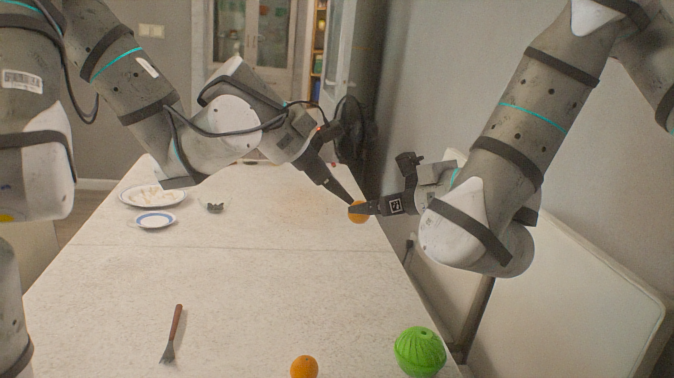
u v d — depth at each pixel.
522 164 0.621
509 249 0.687
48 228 1.629
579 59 0.606
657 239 0.949
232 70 0.779
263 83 0.821
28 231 1.484
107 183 3.502
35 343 0.853
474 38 1.805
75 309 0.956
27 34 0.562
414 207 0.865
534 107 0.619
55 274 1.067
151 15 3.168
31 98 0.531
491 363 1.252
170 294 1.040
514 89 0.643
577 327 0.973
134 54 0.765
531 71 0.630
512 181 0.629
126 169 3.502
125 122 0.782
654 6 0.605
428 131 2.244
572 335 0.983
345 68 2.608
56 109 0.553
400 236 2.593
